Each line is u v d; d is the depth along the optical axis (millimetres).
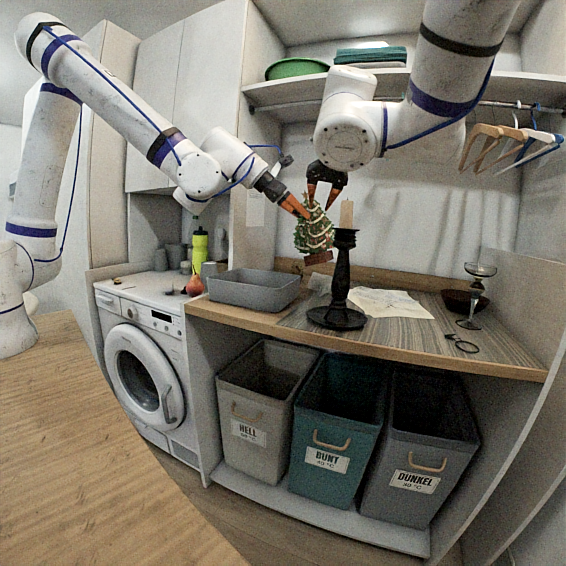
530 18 534
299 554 658
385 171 1000
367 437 676
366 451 687
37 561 136
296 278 856
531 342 451
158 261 1260
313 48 998
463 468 563
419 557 604
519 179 768
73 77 405
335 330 597
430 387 938
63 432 301
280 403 778
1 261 439
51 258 644
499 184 809
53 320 684
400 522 686
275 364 1231
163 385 839
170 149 498
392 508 688
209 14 770
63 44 366
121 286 974
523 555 401
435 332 584
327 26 857
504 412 494
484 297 743
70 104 531
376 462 728
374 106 350
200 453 863
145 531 196
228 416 899
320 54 992
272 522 783
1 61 1115
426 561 571
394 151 375
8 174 2258
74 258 1084
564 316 351
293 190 1185
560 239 530
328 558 640
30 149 503
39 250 587
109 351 973
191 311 720
